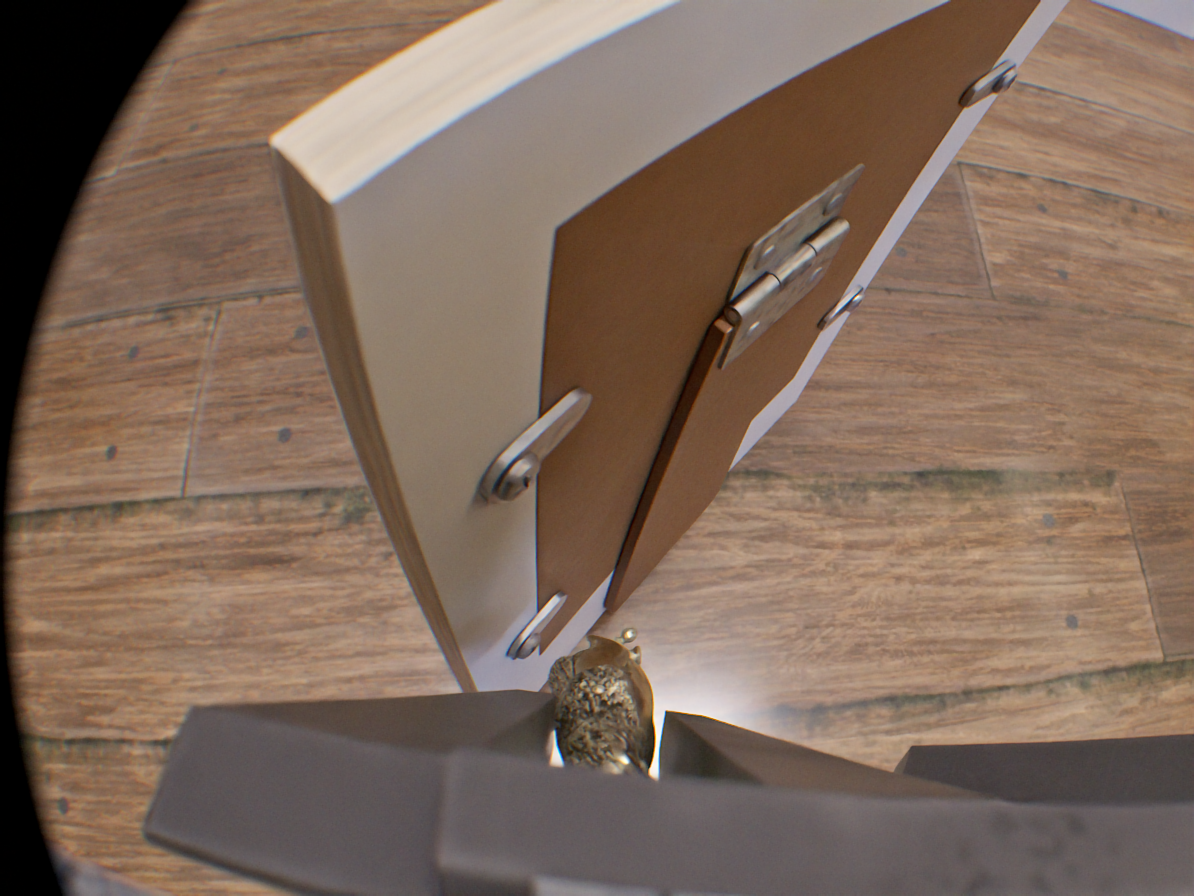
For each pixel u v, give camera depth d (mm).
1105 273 402
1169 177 460
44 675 145
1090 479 353
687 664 259
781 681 271
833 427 308
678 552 269
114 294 185
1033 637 317
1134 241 421
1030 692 309
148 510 183
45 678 145
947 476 323
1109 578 341
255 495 206
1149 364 393
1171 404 390
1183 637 348
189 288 205
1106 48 490
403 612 222
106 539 171
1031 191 400
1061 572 331
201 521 193
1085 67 468
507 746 60
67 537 161
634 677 136
